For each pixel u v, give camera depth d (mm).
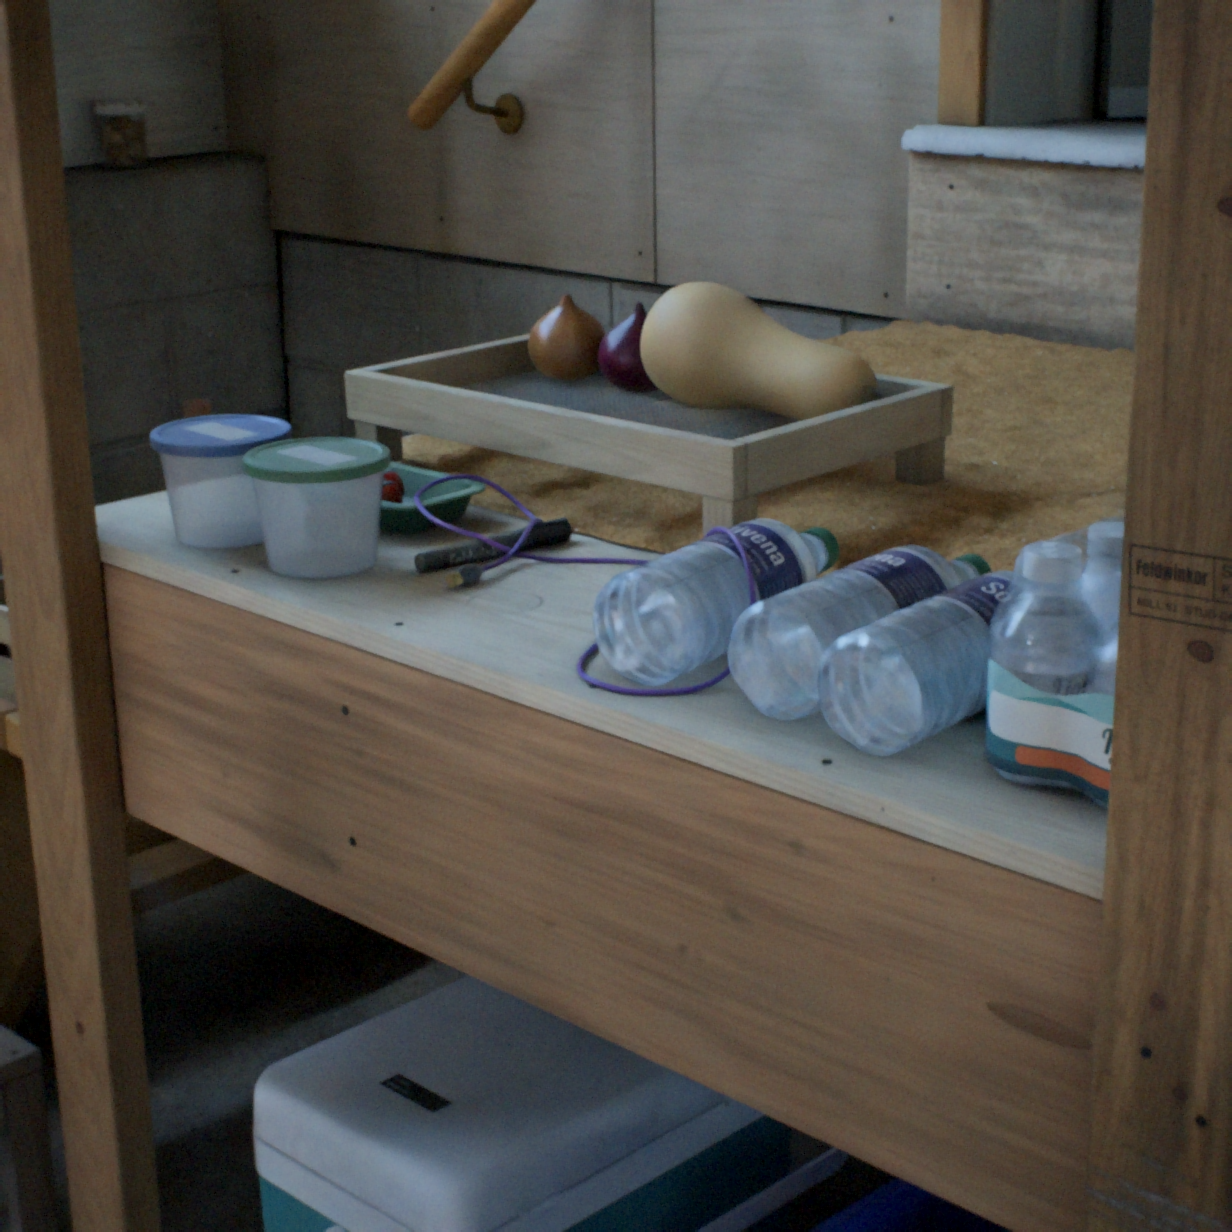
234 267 3447
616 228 2941
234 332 3473
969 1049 1210
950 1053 1220
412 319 3305
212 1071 2596
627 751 1352
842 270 2686
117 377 3337
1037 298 2424
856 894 1243
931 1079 1235
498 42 2907
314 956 2877
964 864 1181
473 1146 1755
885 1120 1268
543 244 3047
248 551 1697
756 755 1274
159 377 3391
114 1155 1878
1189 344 969
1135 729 1036
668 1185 1882
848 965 1261
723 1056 1355
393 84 3192
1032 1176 1199
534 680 1403
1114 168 2318
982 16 2443
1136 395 994
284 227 3453
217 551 1699
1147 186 965
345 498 1743
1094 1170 1116
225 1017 2722
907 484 1842
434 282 3248
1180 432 982
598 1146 1804
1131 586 1018
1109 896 1069
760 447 1641
